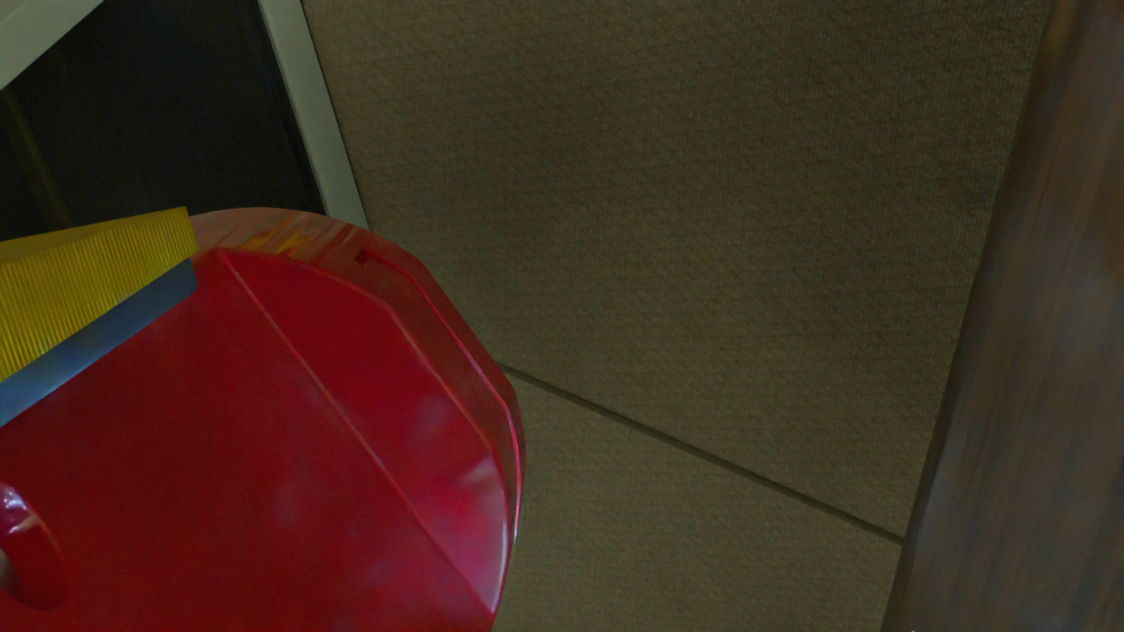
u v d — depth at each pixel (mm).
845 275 1567
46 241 90
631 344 1760
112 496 90
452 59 1618
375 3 1617
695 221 1609
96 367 98
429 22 1601
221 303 120
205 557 95
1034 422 275
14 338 79
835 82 1435
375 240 140
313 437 120
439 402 127
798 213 1545
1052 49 232
